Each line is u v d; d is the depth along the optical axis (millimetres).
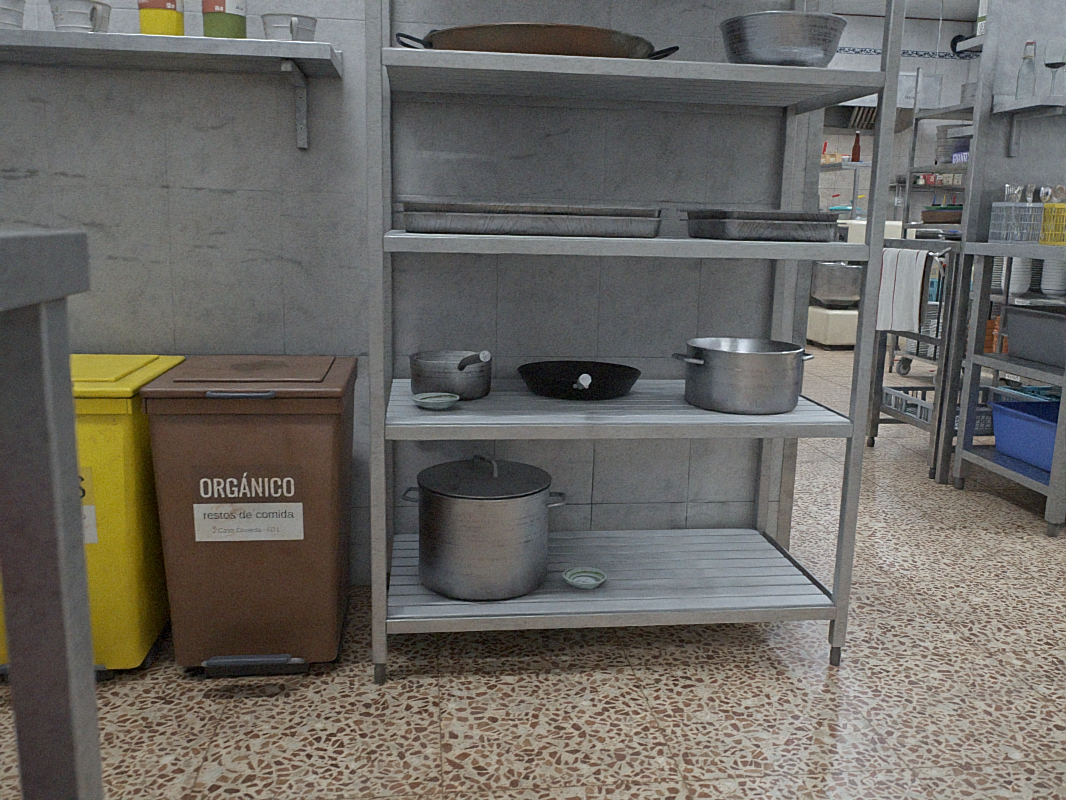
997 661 1974
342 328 2172
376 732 1646
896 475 3441
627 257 2222
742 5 2140
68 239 487
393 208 2133
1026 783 1539
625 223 1759
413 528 2289
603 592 1940
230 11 1819
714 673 1892
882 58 1712
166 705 1718
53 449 495
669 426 1782
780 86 1858
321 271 2141
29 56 1880
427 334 2199
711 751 1612
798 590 1975
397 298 2174
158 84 2020
